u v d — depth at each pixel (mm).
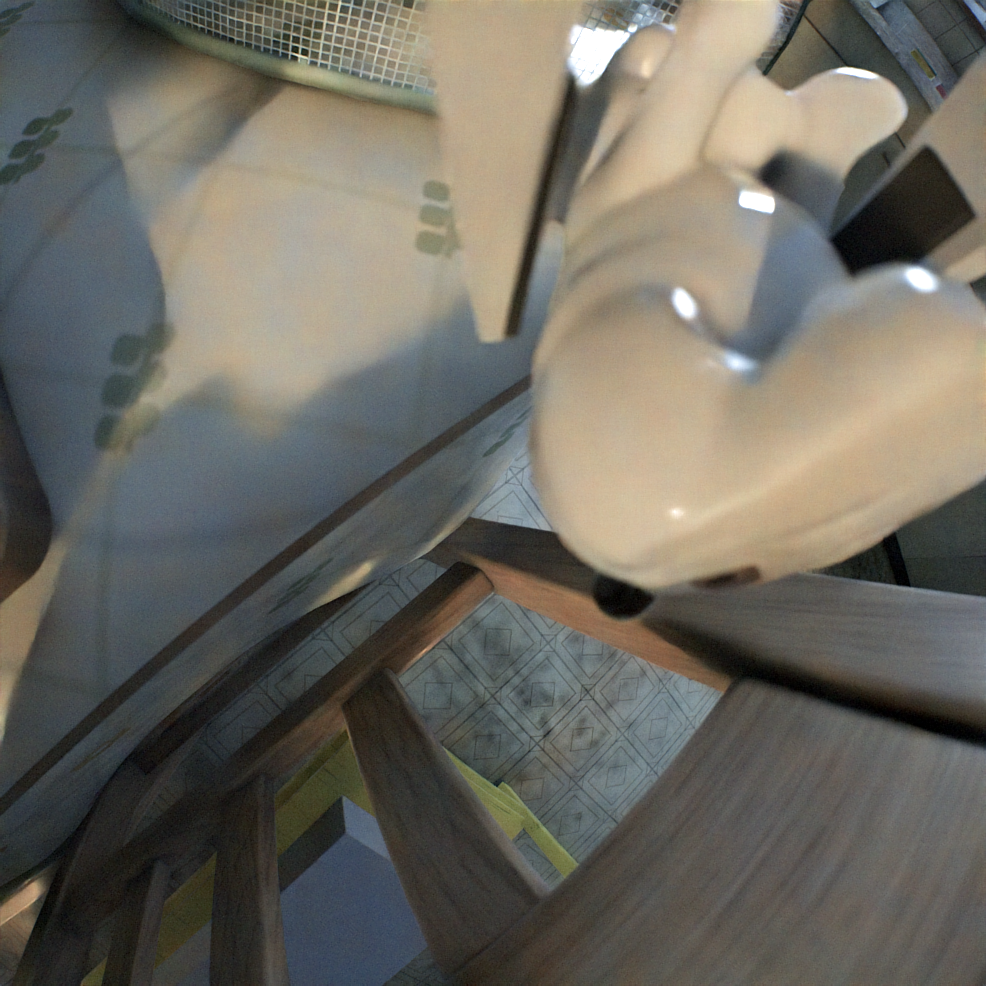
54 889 125
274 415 88
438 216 107
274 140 90
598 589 60
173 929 395
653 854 67
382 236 101
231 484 83
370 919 445
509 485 868
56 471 66
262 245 89
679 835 68
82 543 68
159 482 76
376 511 111
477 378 107
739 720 83
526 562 192
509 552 210
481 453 152
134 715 93
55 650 62
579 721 876
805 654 81
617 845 73
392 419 98
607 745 897
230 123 85
